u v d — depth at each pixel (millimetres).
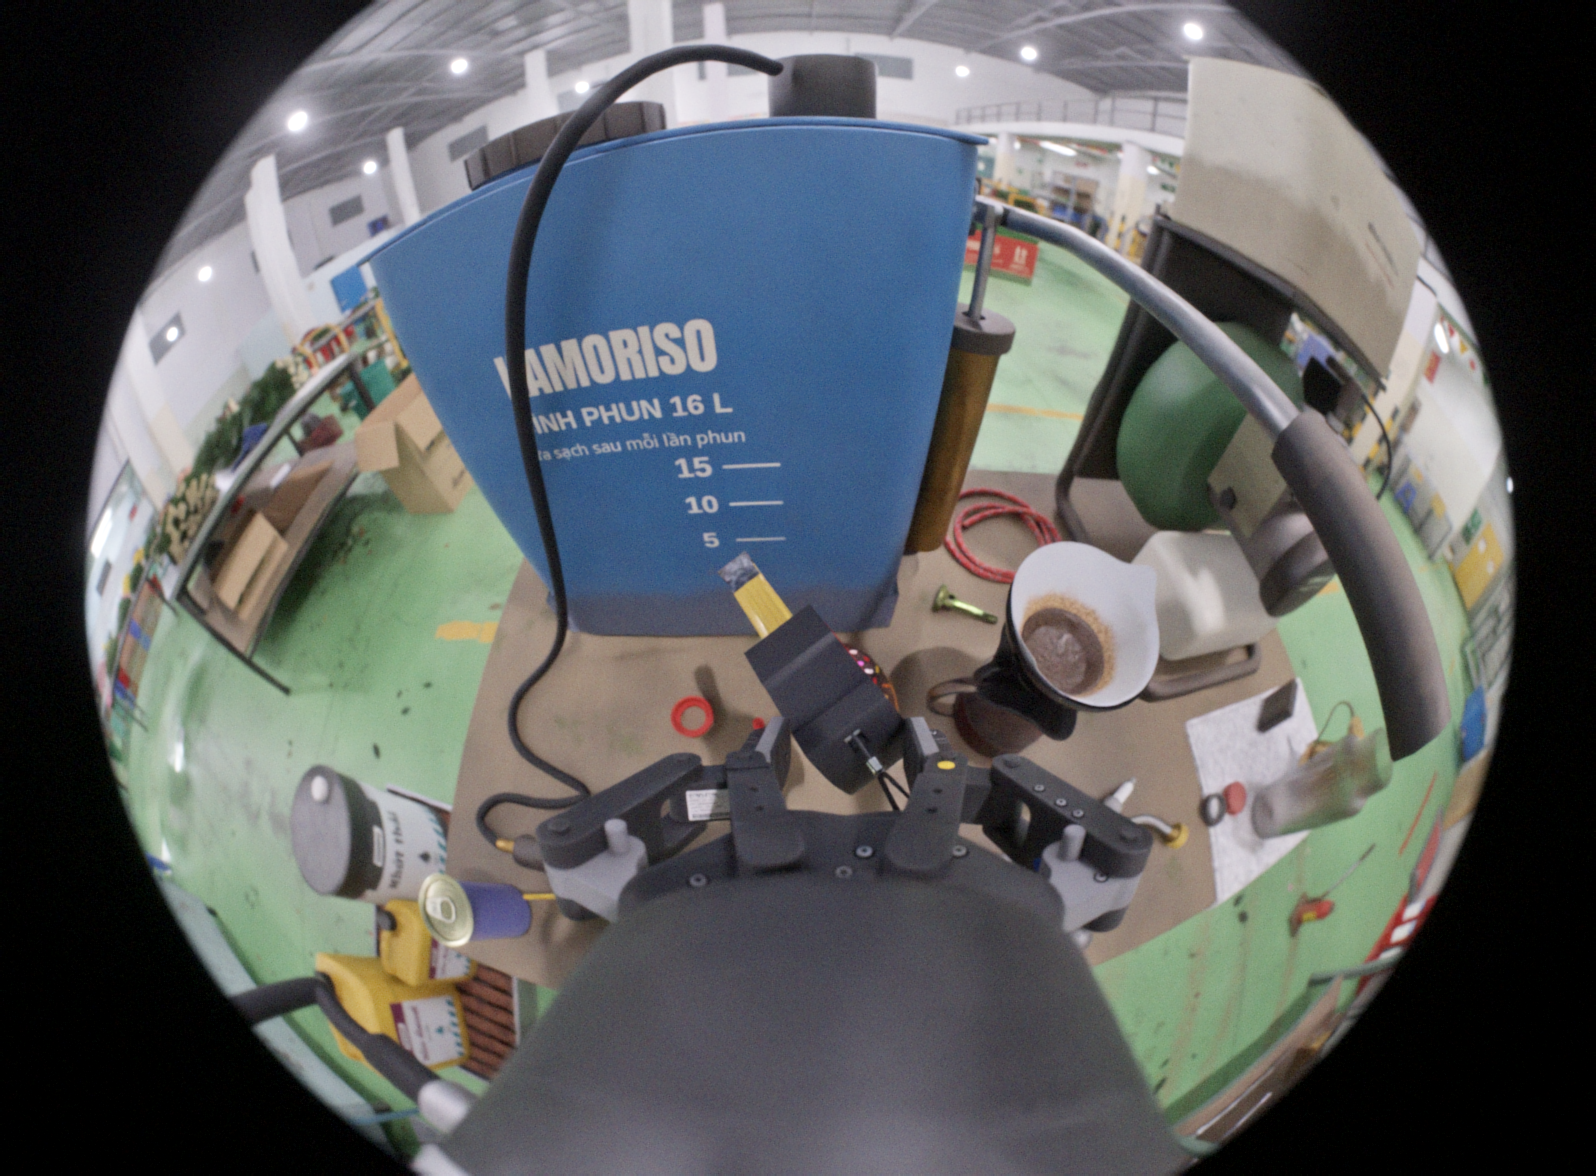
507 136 101
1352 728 190
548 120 103
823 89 122
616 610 389
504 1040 416
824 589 367
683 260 158
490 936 202
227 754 652
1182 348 277
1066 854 70
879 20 6039
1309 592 226
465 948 221
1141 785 314
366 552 1414
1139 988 503
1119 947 220
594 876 71
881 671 371
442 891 194
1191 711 351
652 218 140
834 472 265
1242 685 358
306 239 5462
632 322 181
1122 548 494
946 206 139
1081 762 338
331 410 2817
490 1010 463
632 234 145
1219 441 289
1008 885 61
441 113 5855
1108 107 7430
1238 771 293
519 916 241
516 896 256
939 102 9764
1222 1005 341
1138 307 306
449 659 1113
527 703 384
